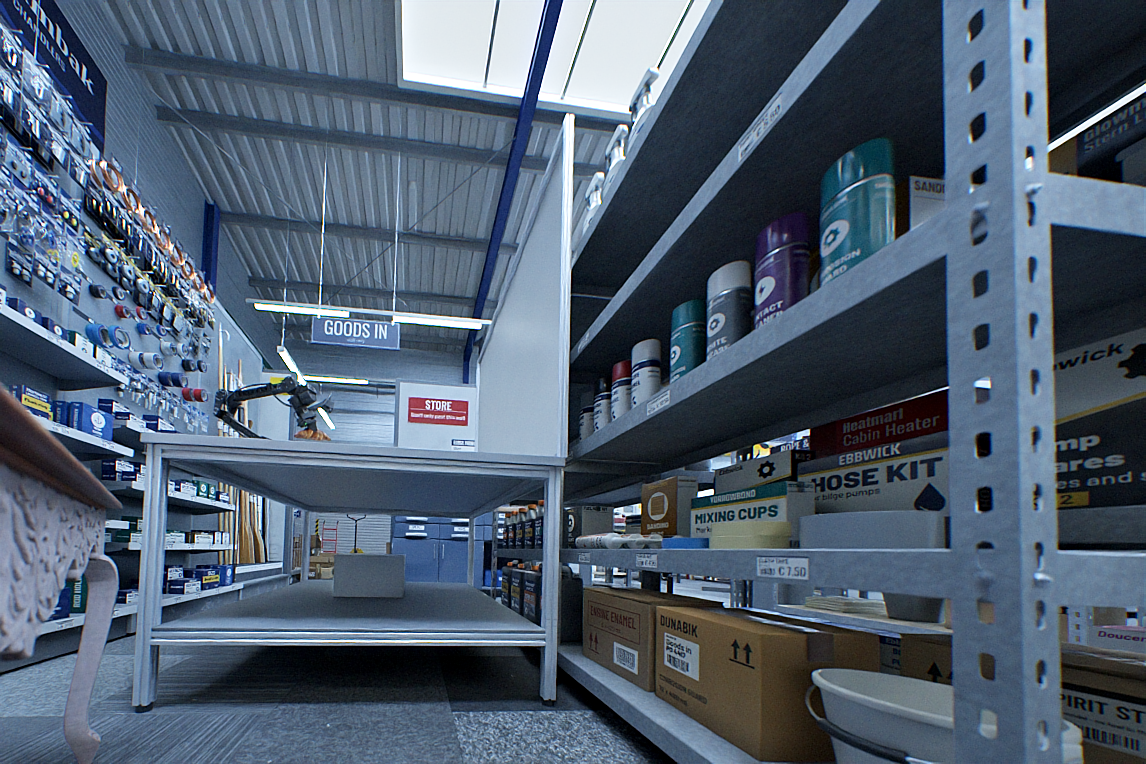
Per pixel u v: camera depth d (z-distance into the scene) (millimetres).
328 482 1399
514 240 6277
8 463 262
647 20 3716
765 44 665
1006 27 298
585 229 1167
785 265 532
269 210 5824
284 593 1600
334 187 5457
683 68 679
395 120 4642
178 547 1955
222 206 5777
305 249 6545
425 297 7482
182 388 2432
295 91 4294
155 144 4582
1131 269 383
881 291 377
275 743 778
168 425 2091
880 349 541
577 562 1048
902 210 516
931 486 622
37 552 326
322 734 821
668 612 790
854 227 442
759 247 565
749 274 622
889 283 369
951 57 329
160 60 4112
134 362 1983
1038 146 295
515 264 1590
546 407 1181
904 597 2035
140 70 4241
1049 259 293
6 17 2887
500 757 752
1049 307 292
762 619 690
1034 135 295
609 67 4084
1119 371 458
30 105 1365
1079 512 471
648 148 840
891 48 444
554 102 4339
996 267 299
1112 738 484
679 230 675
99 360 1516
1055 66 456
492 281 7106
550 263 1189
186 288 2303
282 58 4135
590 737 845
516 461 1004
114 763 692
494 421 1939
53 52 3254
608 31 3803
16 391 1196
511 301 1669
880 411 784
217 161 5149
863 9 399
